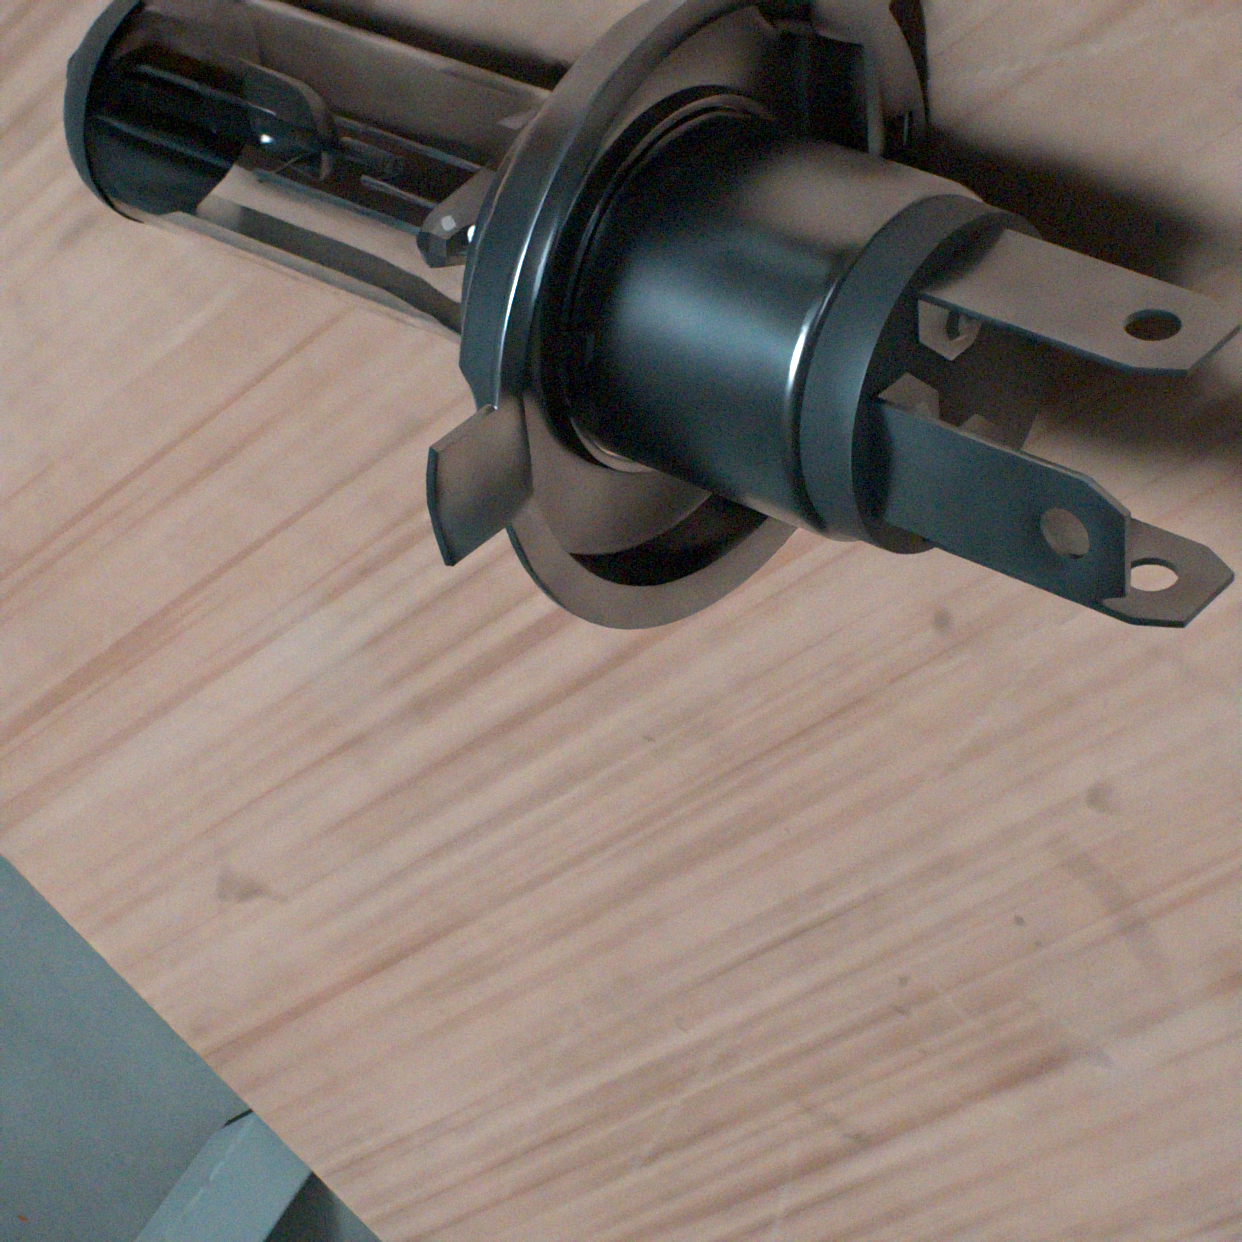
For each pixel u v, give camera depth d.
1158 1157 0.288
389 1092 0.324
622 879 0.295
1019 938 0.281
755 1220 0.313
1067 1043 0.285
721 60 0.228
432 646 0.289
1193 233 0.237
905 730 0.273
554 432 0.227
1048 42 0.233
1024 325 0.208
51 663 0.309
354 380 0.275
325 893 0.311
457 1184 0.328
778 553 0.268
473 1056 0.316
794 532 0.266
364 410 0.277
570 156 0.211
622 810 0.290
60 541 0.299
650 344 0.219
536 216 0.211
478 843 0.300
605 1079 0.311
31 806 0.321
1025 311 0.209
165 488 0.291
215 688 0.302
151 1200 1.803
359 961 0.315
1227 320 0.206
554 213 0.212
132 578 0.298
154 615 0.300
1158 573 0.254
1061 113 0.236
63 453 0.293
